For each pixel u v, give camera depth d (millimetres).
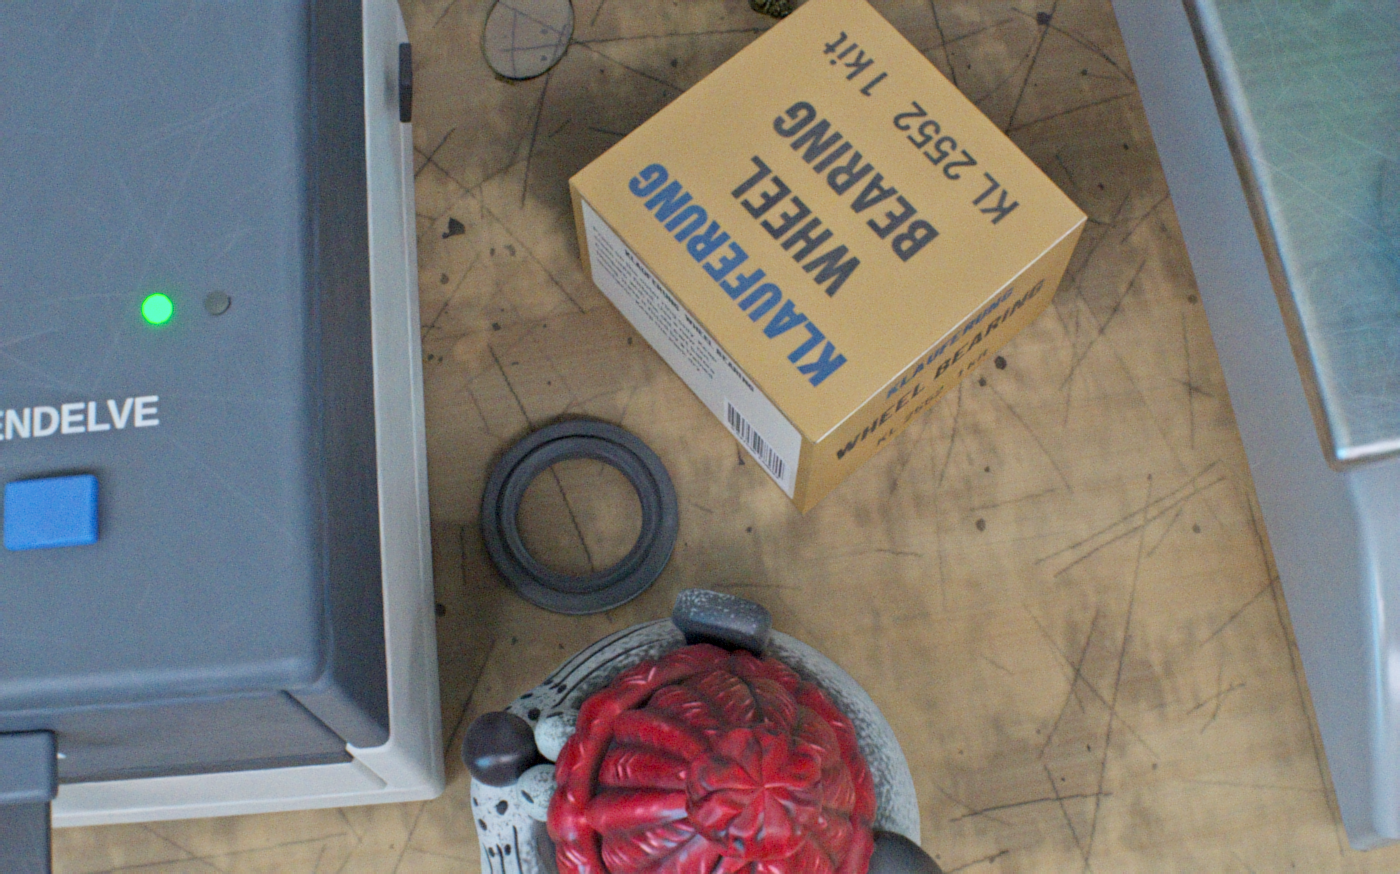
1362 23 452
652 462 515
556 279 541
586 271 537
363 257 422
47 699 319
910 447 524
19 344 339
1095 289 541
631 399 529
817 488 503
